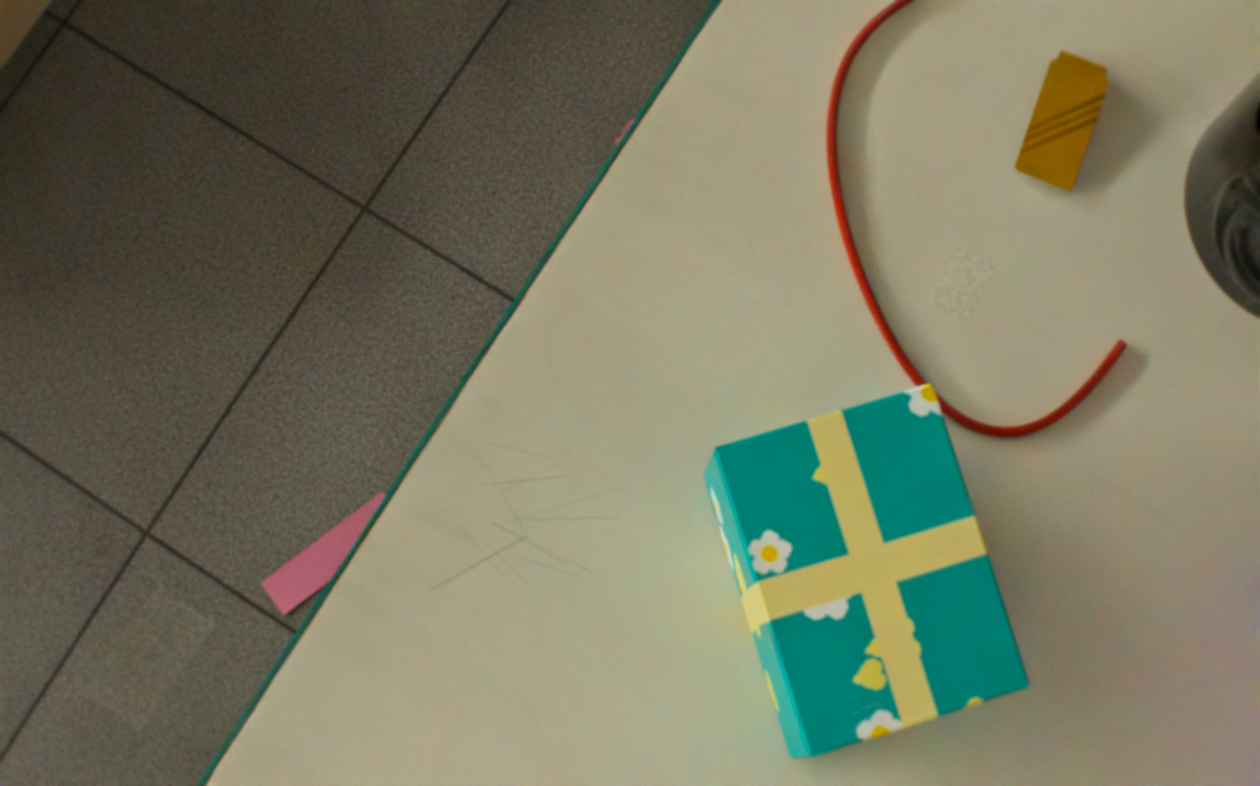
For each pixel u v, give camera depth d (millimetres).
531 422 699
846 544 636
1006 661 629
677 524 693
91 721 1556
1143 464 700
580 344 706
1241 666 685
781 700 651
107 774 1547
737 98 726
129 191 1650
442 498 693
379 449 1607
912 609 632
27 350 1619
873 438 644
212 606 1578
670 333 707
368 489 1600
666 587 688
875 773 676
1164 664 685
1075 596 690
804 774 675
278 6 1688
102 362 1618
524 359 704
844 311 710
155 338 1623
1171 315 712
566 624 685
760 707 680
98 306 1628
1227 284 702
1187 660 686
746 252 714
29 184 1650
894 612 632
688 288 711
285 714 676
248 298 1632
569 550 690
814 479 641
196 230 1644
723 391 703
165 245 1640
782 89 728
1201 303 713
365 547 689
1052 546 693
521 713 678
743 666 683
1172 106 730
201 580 1582
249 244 1642
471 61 1680
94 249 1639
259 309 1630
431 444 697
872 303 707
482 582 687
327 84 1673
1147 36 735
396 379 1620
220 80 1672
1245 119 648
